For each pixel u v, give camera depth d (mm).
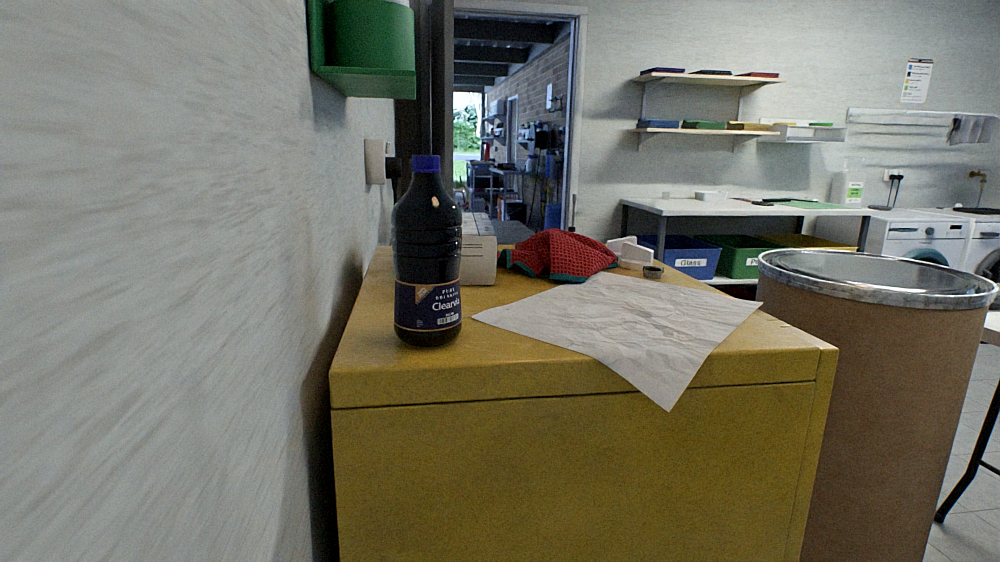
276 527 326
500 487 444
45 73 128
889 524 1391
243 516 266
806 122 3529
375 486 425
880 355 1299
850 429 1364
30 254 122
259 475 294
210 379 227
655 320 524
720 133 3220
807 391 473
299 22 416
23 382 120
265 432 306
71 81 138
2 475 113
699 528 491
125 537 160
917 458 1345
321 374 485
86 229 143
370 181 944
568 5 3096
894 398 1310
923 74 3597
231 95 259
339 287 606
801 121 3522
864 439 1354
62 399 133
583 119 3289
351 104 750
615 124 3330
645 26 3213
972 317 1269
